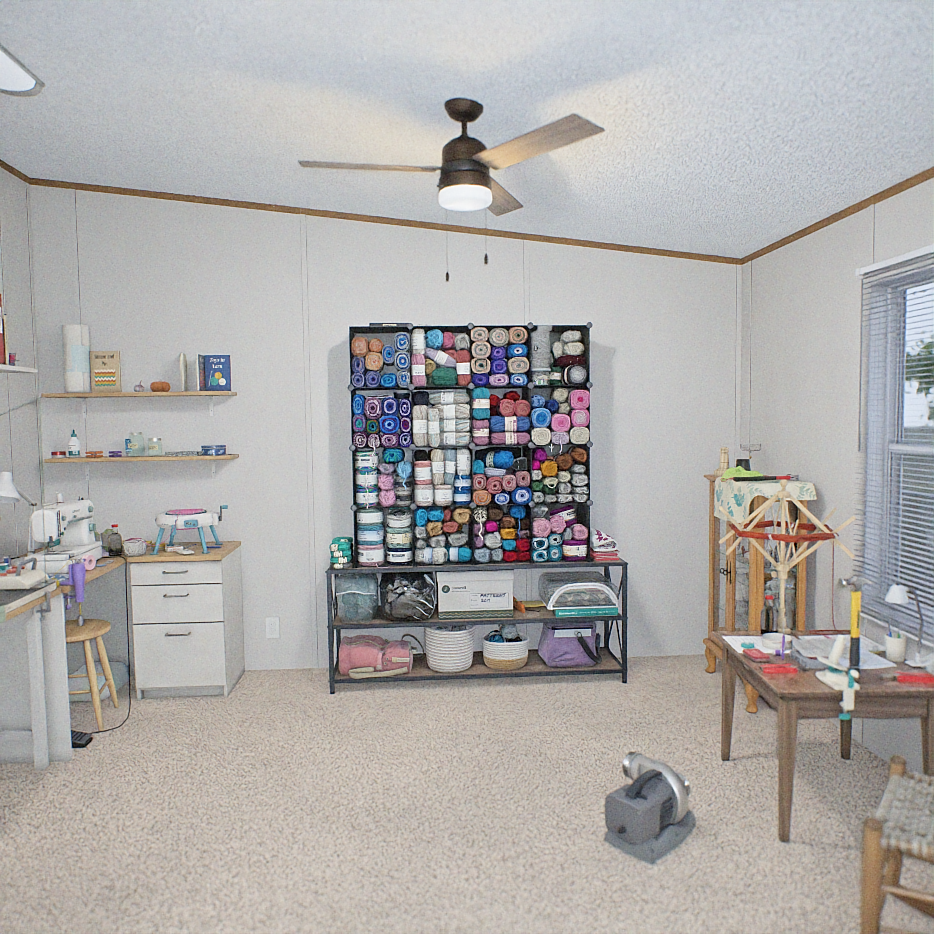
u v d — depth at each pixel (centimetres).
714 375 429.5
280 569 420.8
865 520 312.5
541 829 256.4
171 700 378.5
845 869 231.3
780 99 227.8
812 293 351.4
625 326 424.3
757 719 345.4
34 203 399.3
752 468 417.8
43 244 401.0
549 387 414.3
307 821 263.5
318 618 424.0
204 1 202.9
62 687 309.7
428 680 404.2
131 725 348.5
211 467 414.6
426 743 325.8
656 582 435.4
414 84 242.7
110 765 308.5
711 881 226.6
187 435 412.6
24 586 280.9
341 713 359.9
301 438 416.8
